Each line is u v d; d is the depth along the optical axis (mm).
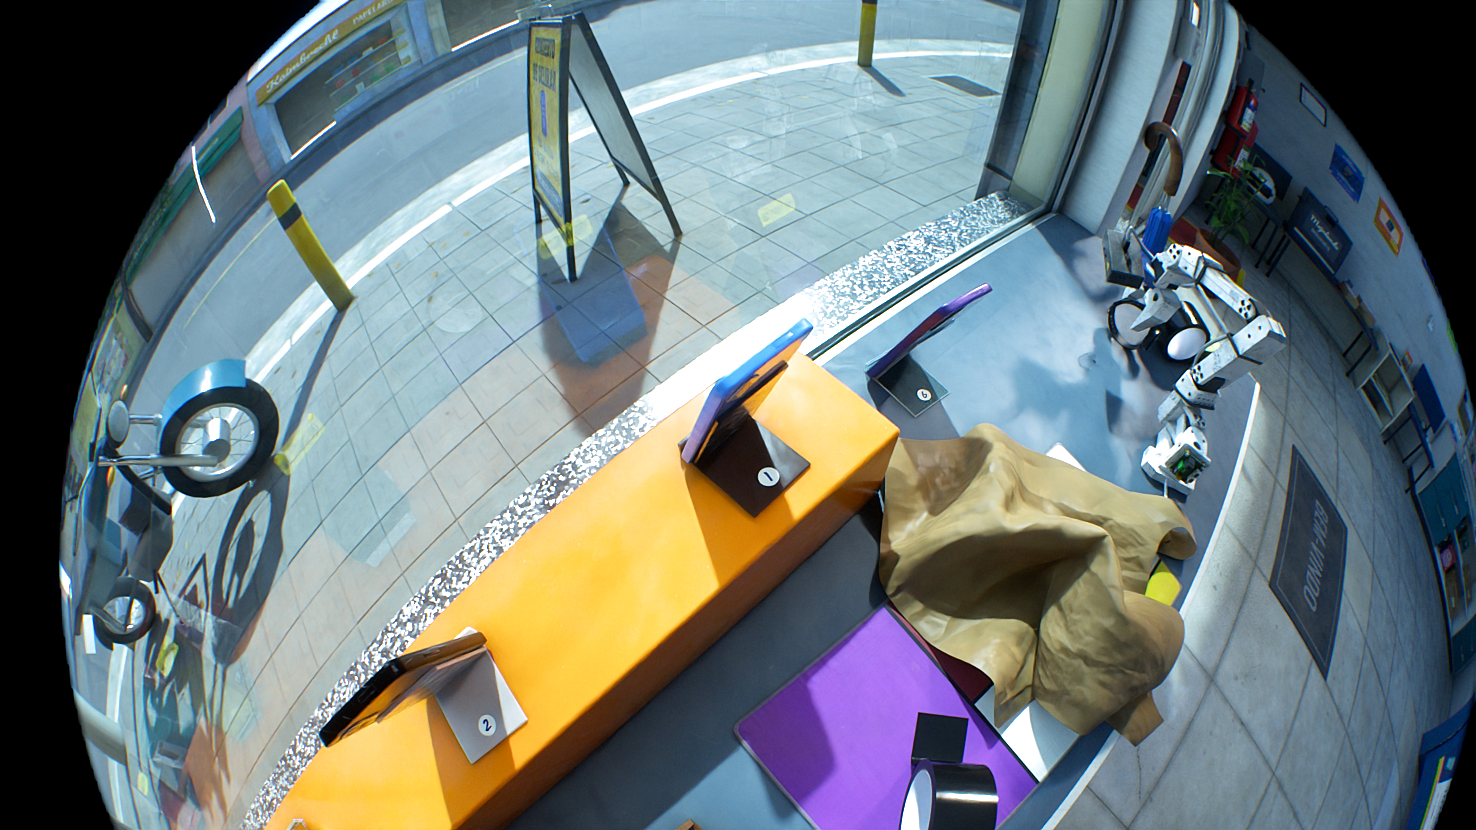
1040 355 581
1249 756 877
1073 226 711
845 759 421
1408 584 1009
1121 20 271
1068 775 409
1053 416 547
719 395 256
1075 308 621
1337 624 979
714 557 370
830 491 389
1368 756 771
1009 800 403
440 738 320
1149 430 546
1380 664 898
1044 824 394
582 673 341
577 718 331
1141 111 424
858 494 452
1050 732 423
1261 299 1600
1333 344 1612
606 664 343
